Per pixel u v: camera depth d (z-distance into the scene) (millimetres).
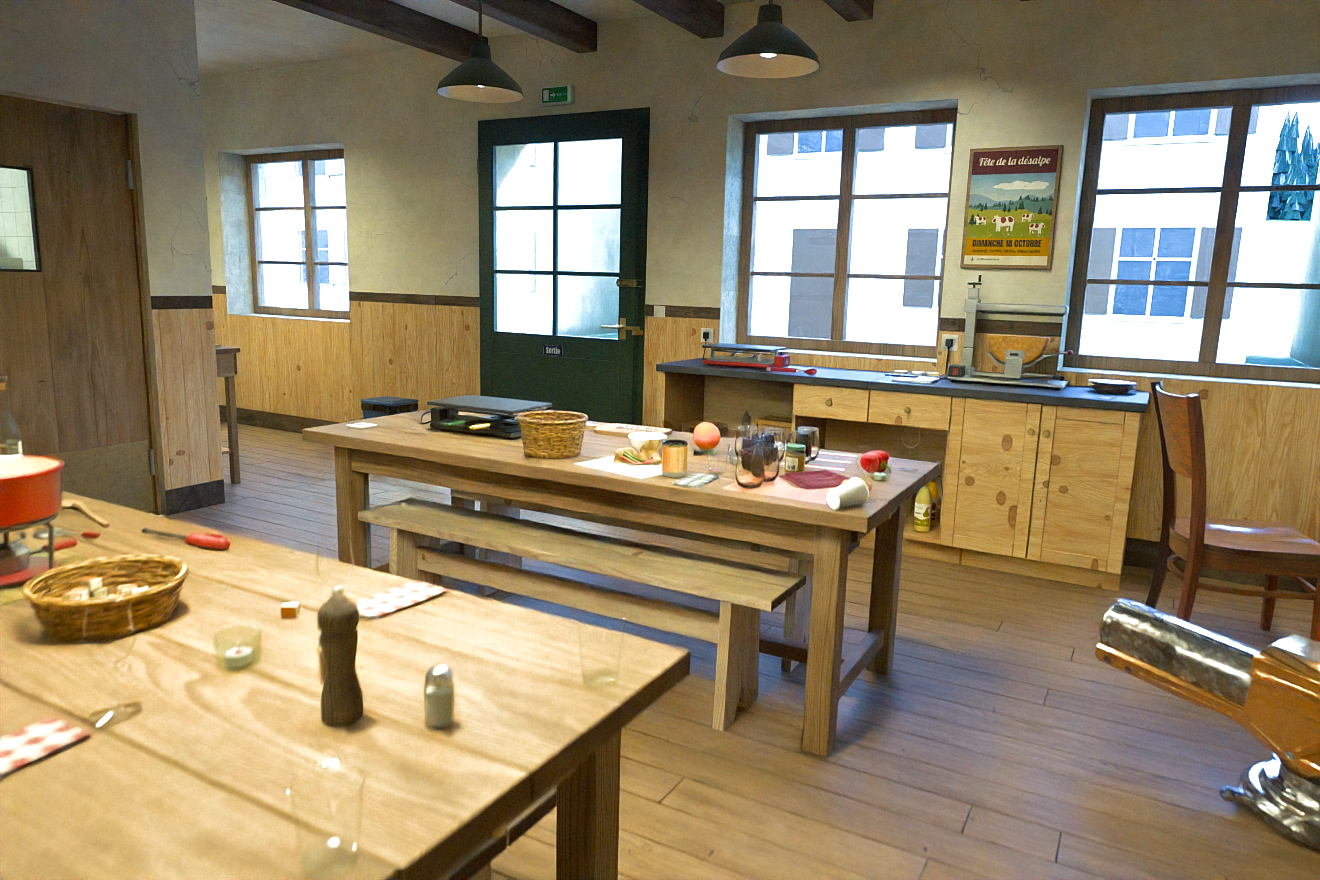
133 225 4579
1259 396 4073
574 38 5282
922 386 4262
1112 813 2325
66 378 4369
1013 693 2999
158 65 4534
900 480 2769
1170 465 3497
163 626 1491
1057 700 2956
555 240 5795
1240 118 4166
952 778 2469
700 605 3729
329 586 1701
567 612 3610
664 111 5335
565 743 1154
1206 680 2450
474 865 1385
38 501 1632
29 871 883
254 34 5974
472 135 6066
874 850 2145
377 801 1016
